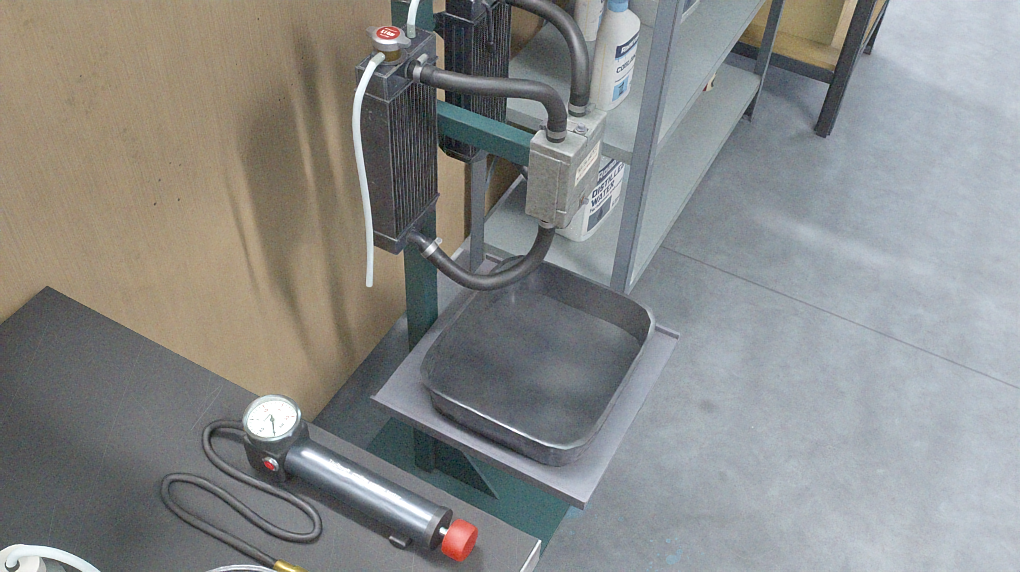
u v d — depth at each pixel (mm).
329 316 1814
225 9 1224
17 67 973
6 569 727
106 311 1242
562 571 1857
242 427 947
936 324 2330
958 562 1898
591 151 1246
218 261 1425
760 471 2027
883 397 2173
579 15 2066
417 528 870
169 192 1265
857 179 2689
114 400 995
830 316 2334
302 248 1629
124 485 928
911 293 2398
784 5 2582
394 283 2022
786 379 2197
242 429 947
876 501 1988
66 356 1031
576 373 1597
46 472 934
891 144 2805
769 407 2142
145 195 1225
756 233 2522
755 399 2155
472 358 1610
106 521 901
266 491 927
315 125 1518
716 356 2235
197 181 1309
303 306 1710
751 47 2765
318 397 1905
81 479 930
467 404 1459
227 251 1436
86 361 1028
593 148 1249
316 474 903
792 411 2137
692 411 2126
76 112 1068
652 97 1744
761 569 1875
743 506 1969
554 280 1680
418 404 1547
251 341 1596
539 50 2080
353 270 1830
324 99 1513
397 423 2062
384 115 1146
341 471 899
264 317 1604
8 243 1051
